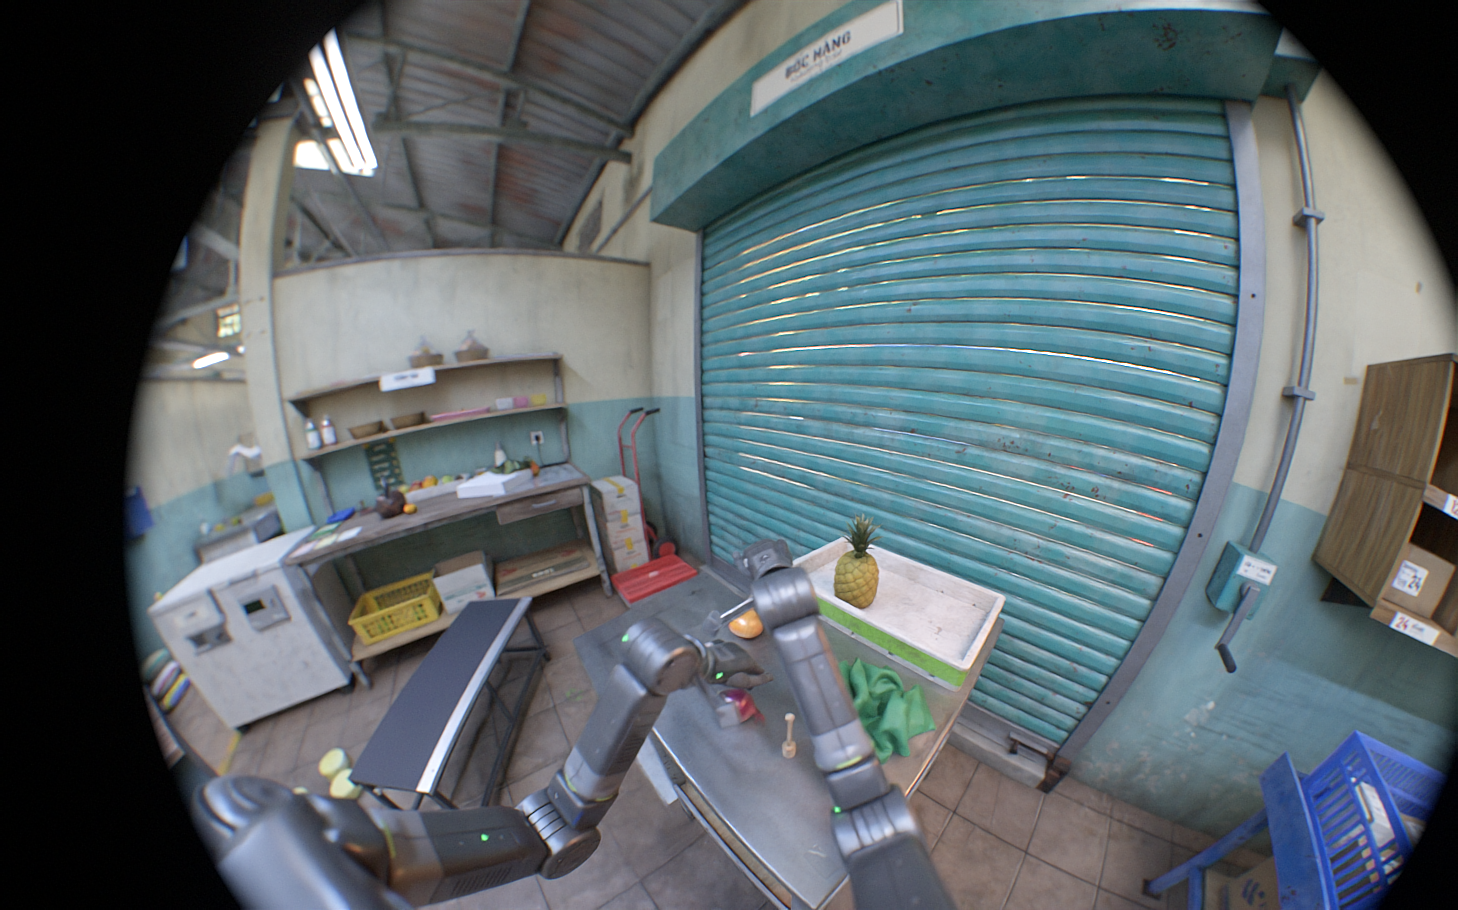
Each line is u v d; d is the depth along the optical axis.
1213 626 0.580
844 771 0.309
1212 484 0.507
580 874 0.623
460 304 1.250
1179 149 0.287
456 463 1.532
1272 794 0.241
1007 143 0.556
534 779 0.871
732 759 0.464
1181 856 0.516
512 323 1.536
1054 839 0.750
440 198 2.071
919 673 0.651
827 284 1.114
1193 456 0.540
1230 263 0.337
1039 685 0.973
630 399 2.340
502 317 1.475
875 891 0.177
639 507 2.242
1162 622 0.645
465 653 0.921
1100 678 0.811
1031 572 0.915
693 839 0.814
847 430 1.252
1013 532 0.934
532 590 1.638
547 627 1.666
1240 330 0.368
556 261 1.577
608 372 2.142
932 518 1.109
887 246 0.917
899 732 0.457
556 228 3.482
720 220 1.378
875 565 0.788
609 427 2.285
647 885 0.649
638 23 0.794
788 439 1.477
